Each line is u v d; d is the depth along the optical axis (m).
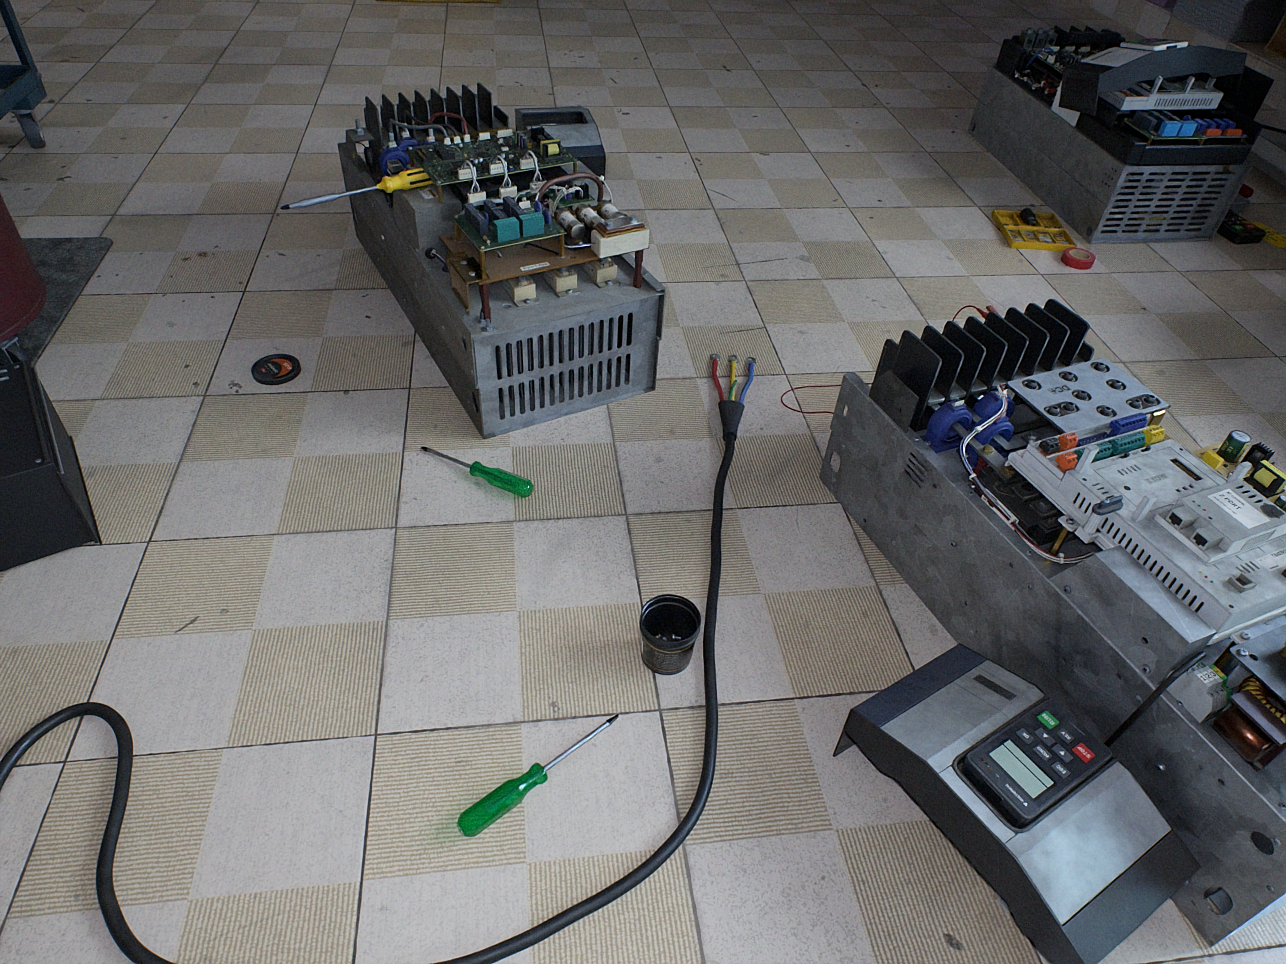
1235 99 2.310
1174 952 0.791
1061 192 1.919
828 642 1.030
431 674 0.968
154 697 0.929
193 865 0.803
